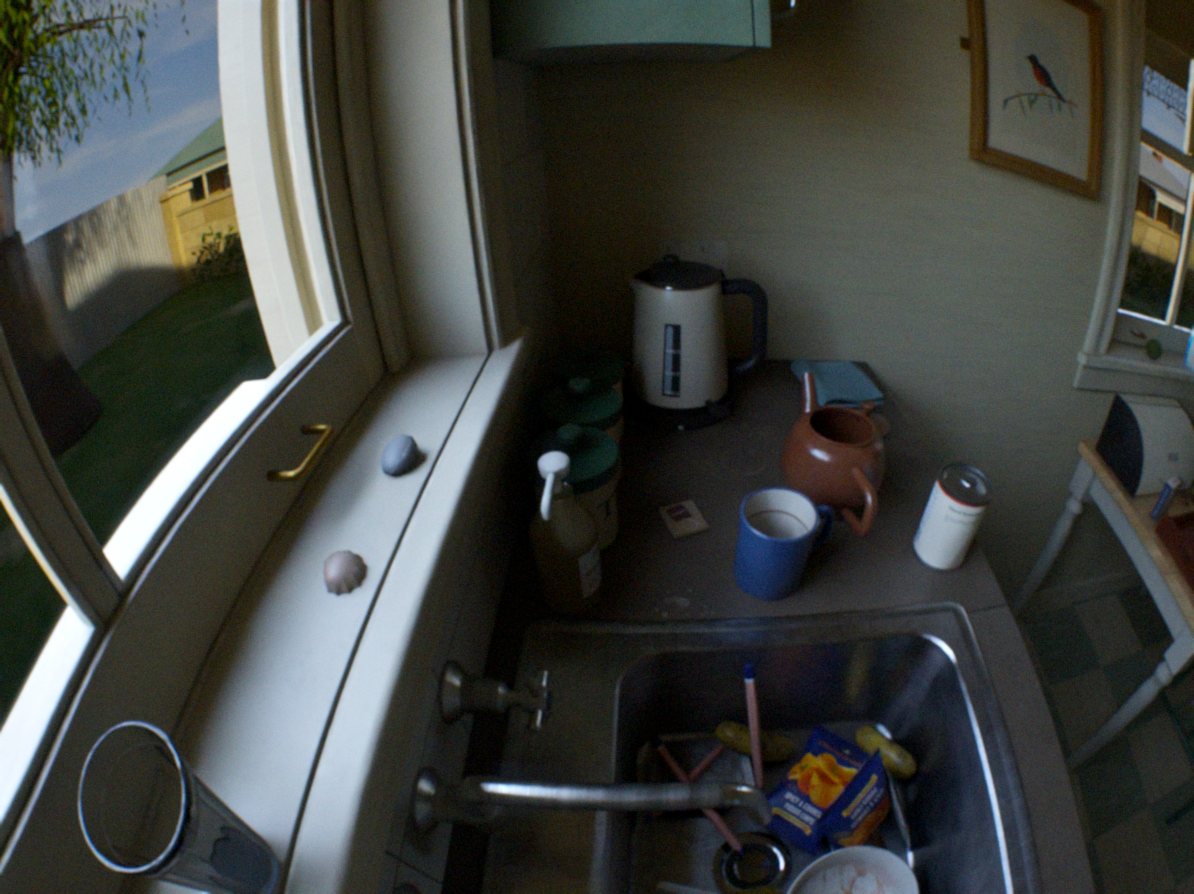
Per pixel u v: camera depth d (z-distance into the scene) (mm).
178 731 216
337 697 258
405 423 477
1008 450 1107
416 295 545
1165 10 391
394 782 281
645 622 552
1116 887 565
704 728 606
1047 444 1088
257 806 192
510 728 456
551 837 369
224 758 211
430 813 314
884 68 677
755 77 723
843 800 413
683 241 894
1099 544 1296
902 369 1012
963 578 558
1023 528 1255
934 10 582
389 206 488
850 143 770
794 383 941
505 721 466
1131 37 444
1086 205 732
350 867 179
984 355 973
